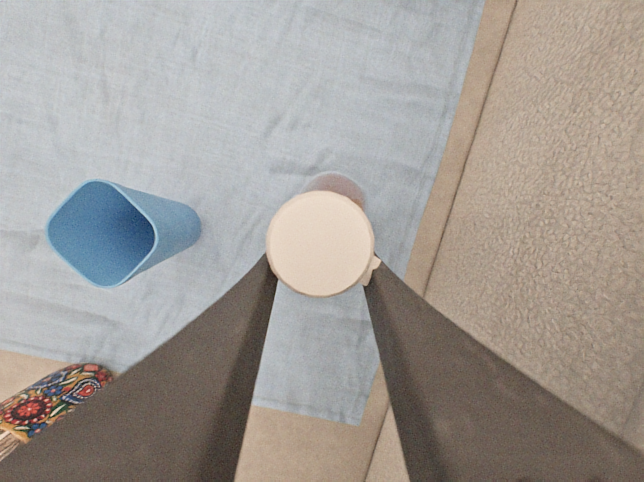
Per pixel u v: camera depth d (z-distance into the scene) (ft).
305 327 0.950
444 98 0.863
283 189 0.886
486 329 0.626
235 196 0.883
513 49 0.805
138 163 0.862
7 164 0.852
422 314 0.248
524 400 0.171
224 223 0.894
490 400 0.171
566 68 0.588
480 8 0.832
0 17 0.799
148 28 0.813
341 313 0.946
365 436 1.016
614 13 0.508
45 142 0.846
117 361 0.948
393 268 0.931
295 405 0.988
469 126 0.879
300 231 0.297
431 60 0.847
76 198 0.568
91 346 0.938
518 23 0.814
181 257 0.901
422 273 0.940
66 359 0.942
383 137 0.874
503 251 0.636
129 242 0.756
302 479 1.033
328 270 0.303
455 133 0.881
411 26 0.832
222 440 0.170
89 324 0.927
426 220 0.916
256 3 0.813
